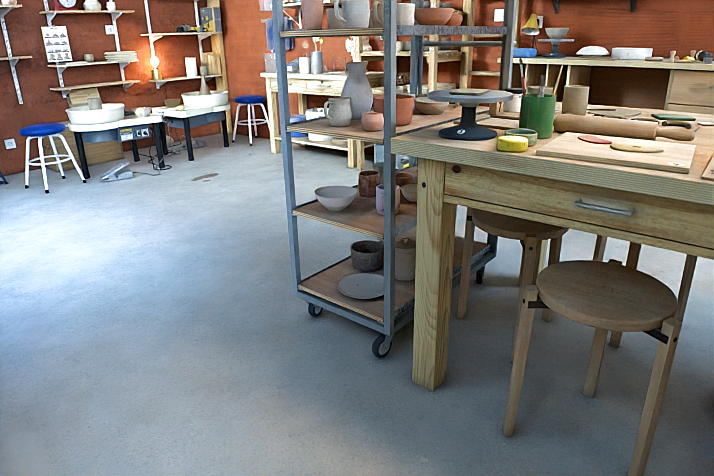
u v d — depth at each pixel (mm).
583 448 1301
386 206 1473
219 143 5317
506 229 1549
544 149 1090
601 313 1071
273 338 1832
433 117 1756
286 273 2337
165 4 5022
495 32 1776
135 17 4822
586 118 1281
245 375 1631
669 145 1116
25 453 1313
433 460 1283
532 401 1482
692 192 893
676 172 939
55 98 4432
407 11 1442
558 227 1556
